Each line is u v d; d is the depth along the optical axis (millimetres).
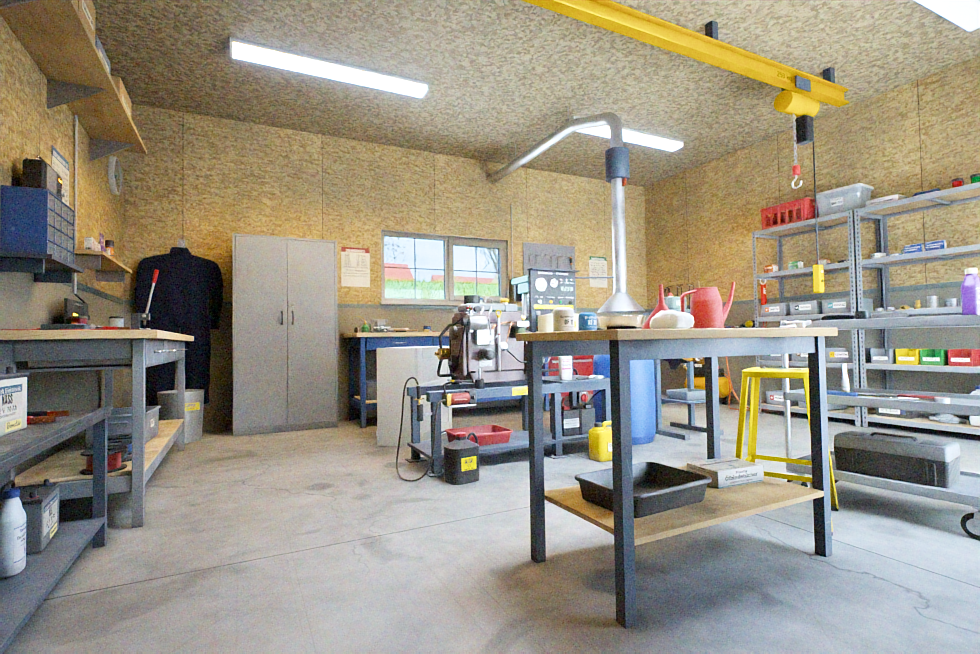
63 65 2545
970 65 3972
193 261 4540
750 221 5691
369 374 5331
